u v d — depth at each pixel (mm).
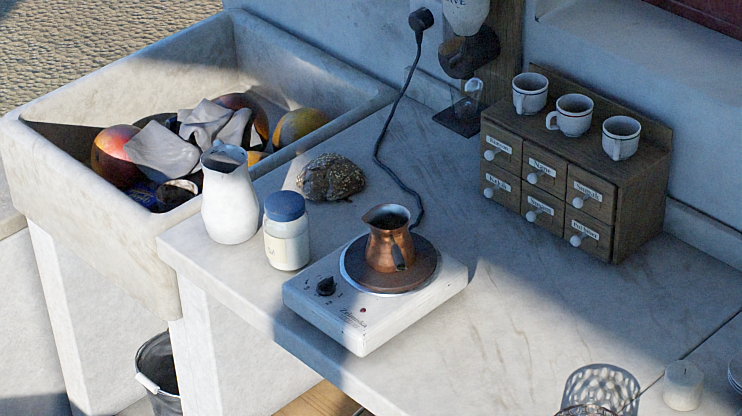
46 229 2772
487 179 2440
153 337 3098
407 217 2212
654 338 2181
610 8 2449
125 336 3141
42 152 2644
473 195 2484
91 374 3116
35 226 2892
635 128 2266
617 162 2266
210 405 2650
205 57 3008
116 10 4851
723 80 2257
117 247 2560
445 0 2381
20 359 3100
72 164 2603
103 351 3111
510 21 2426
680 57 2316
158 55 2918
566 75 2429
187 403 2753
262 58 3000
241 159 2374
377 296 2193
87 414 3175
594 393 2092
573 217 2324
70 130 2833
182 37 2955
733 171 2248
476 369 2141
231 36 3036
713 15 2357
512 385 2111
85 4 4892
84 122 2850
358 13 2784
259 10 3034
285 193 2310
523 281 2297
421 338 2199
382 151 2600
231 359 2589
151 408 3236
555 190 2326
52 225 2740
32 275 3021
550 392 2097
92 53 4632
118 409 3227
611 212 2252
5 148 2739
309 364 2218
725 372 2117
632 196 2257
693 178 2318
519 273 2314
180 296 2530
